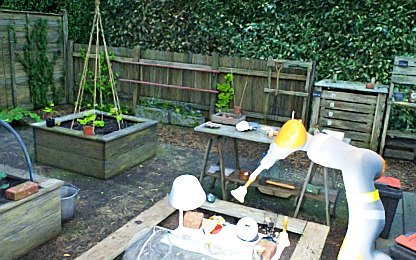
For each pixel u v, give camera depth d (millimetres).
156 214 2399
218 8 8146
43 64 7715
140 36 9000
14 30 7082
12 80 6962
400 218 4006
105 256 1940
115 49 7805
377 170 1615
